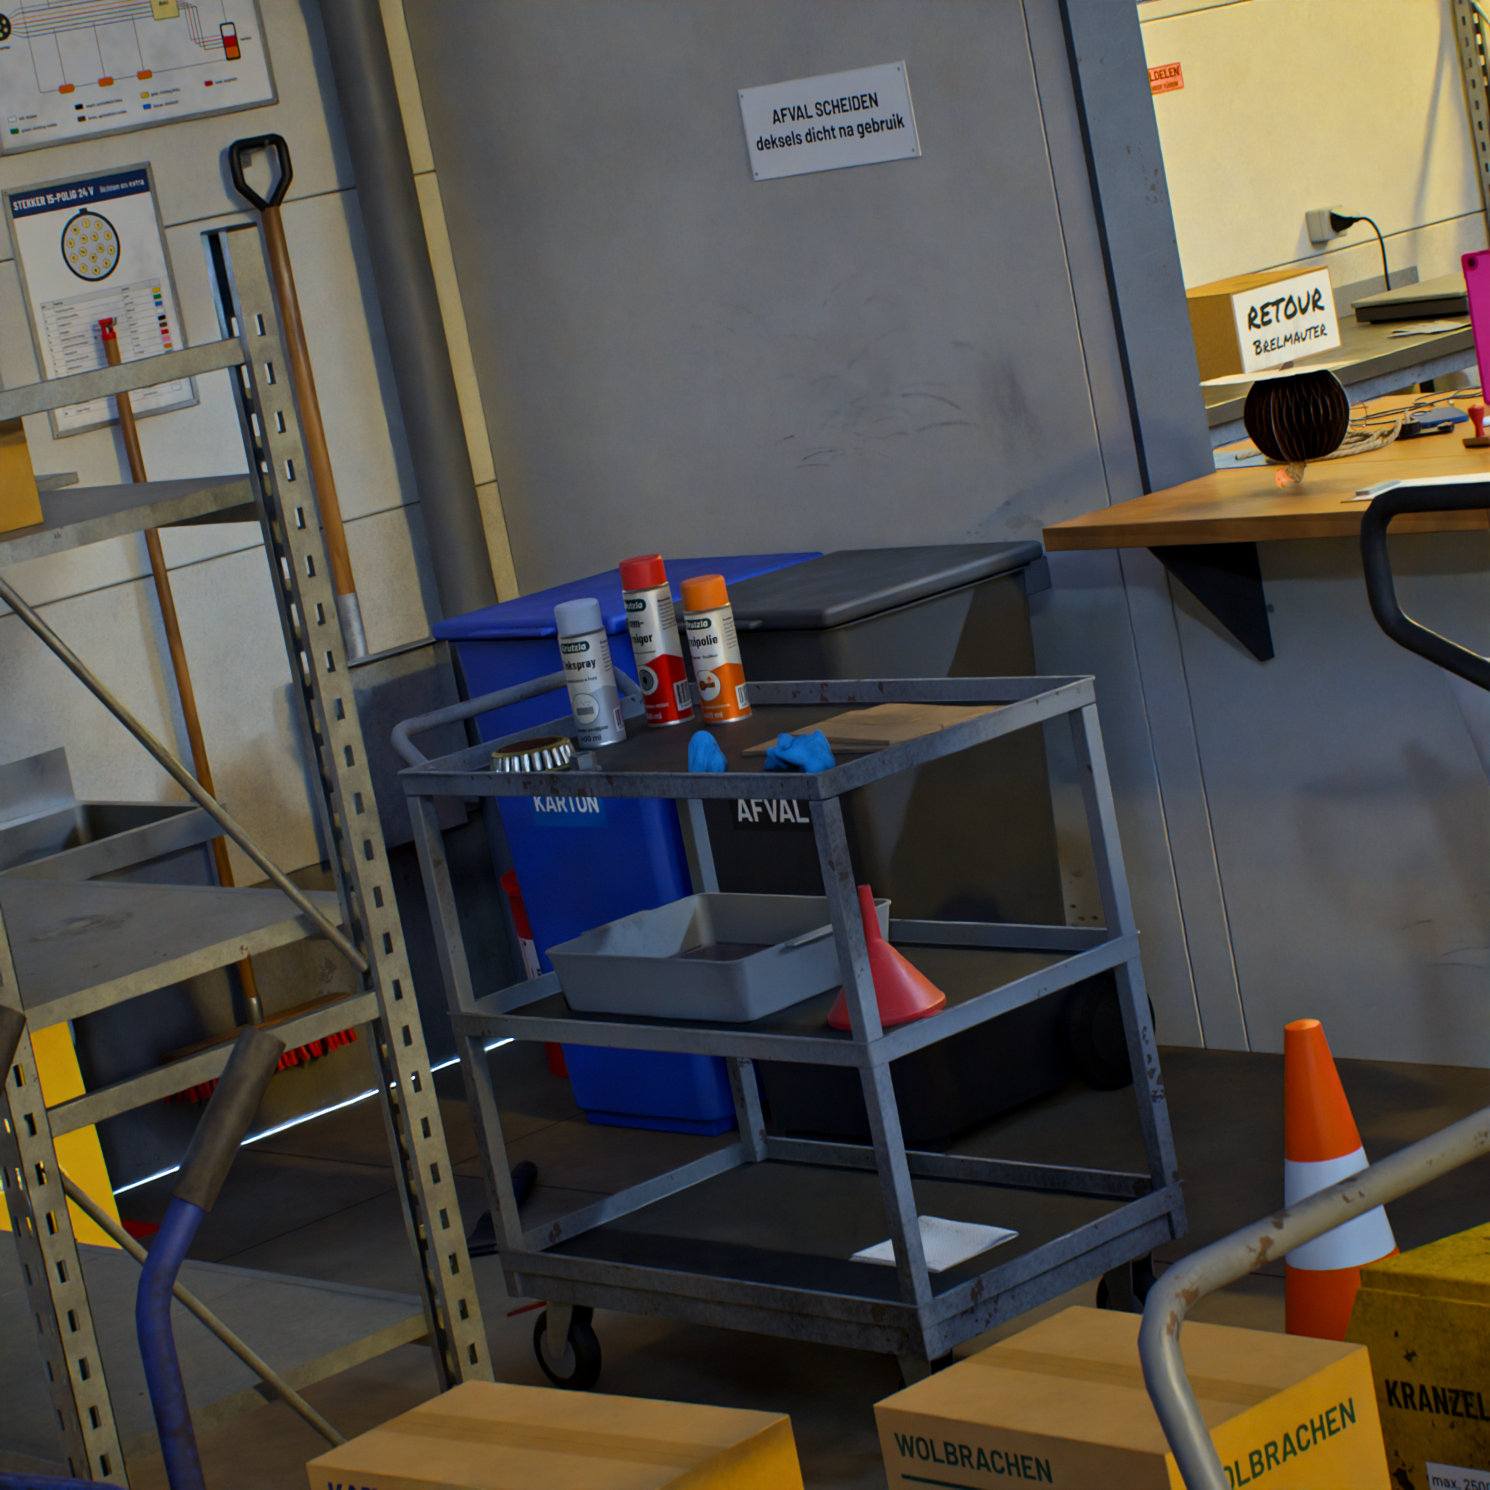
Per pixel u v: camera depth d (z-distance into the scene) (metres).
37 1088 4.119
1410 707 6.595
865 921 5.432
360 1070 7.928
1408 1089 6.635
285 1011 7.757
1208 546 6.672
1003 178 6.956
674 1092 7.179
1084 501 7.003
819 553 7.223
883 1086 5.213
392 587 7.977
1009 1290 5.370
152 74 7.617
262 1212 7.239
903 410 7.266
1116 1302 5.600
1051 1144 6.716
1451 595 6.479
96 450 7.542
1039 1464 4.079
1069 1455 4.043
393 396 7.980
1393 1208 6.045
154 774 7.622
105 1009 7.555
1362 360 8.755
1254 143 9.594
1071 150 6.829
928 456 7.249
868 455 7.358
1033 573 6.912
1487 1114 2.878
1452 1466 4.286
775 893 6.830
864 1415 5.596
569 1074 7.387
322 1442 5.924
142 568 7.606
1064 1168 5.728
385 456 7.967
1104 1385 4.166
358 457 7.925
